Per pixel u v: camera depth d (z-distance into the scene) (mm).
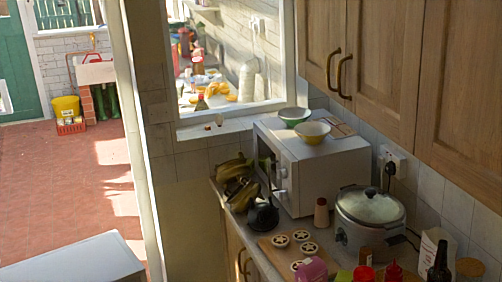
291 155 2032
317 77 1827
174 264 2559
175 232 2495
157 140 2288
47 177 4413
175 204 2439
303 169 2017
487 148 1096
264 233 2027
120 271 2067
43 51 5328
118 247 2210
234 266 2450
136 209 3938
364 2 1456
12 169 4553
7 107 5432
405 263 1850
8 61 5290
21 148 4937
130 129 2427
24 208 3972
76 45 5429
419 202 1979
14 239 3609
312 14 1773
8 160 4712
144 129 2247
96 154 4800
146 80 2173
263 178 2363
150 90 2195
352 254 1869
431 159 1287
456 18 1115
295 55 2553
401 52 1334
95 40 5483
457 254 1817
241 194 2083
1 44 5210
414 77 1290
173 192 2412
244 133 2443
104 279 2024
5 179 4390
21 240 3597
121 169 4526
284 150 2073
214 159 2432
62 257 2153
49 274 2056
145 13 2073
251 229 2052
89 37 5445
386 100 1440
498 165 1079
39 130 5319
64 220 3816
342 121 2308
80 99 5471
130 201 4044
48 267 2095
